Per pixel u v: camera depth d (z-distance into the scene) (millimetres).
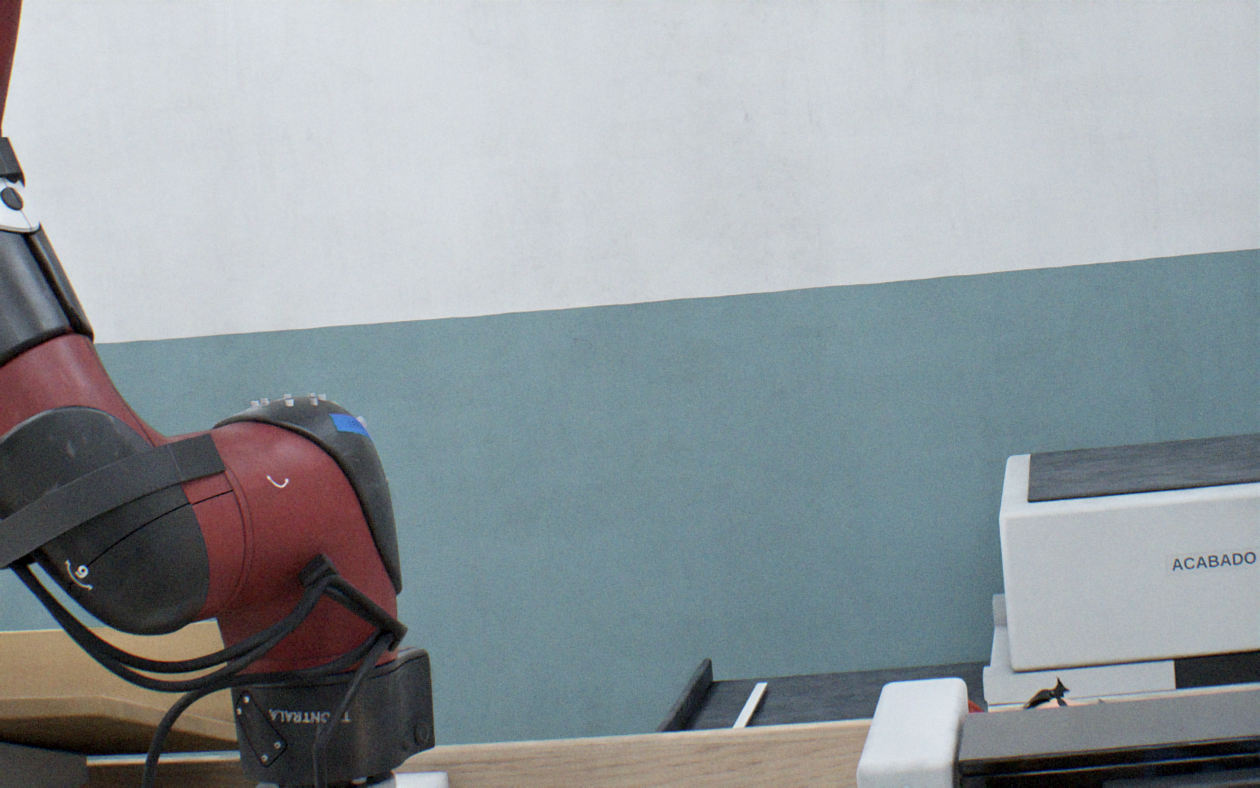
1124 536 3048
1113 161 3754
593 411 3807
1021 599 3056
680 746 1913
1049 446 3748
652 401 3800
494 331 3823
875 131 3786
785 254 3791
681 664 3782
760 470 3782
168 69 3880
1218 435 3727
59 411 1271
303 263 3852
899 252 3776
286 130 3861
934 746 1452
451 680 3811
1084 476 3267
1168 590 3041
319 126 3857
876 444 3769
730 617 3778
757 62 3804
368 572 1385
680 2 3817
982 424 3757
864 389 3774
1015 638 3055
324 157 3855
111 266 3877
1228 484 3099
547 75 3830
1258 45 3742
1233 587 3034
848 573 3766
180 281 3867
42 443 1269
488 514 3815
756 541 3779
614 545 3797
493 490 3815
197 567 1278
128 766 1949
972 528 3753
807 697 3439
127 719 1609
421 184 3840
